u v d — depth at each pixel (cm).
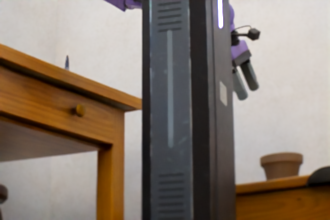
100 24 263.0
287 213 152.8
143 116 112.9
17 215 235.0
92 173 243.4
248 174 209.9
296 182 152.7
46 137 175.9
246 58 181.9
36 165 248.8
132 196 231.0
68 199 245.7
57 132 178.1
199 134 108.0
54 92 173.5
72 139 179.5
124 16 257.6
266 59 219.2
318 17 213.3
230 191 116.9
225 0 131.3
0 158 203.6
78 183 245.4
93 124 182.9
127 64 249.9
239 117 218.1
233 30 179.7
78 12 271.3
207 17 116.6
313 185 149.9
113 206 182.4
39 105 168.0
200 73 111.9
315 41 211.4
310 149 201.0
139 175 232.2
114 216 181.7
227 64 126.1
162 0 117.3
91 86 180.9
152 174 107.0
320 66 207.8
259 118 214.0
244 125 216.2
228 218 113.4
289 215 152.4
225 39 127.0
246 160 211.9
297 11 218.2
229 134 121.0
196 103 109.7
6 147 188.6
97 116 185.0
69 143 181.9
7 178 235.7
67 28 272.0
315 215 148.8
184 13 115.1
